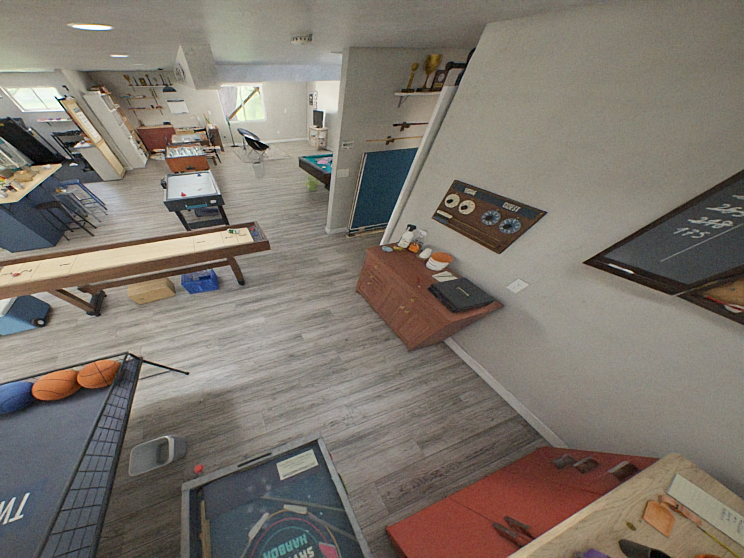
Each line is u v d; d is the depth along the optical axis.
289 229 3.782
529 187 1.156
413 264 1.820
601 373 1.167
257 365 2.001
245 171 6.155
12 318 2.106
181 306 2.530
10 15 0.825
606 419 1.220
